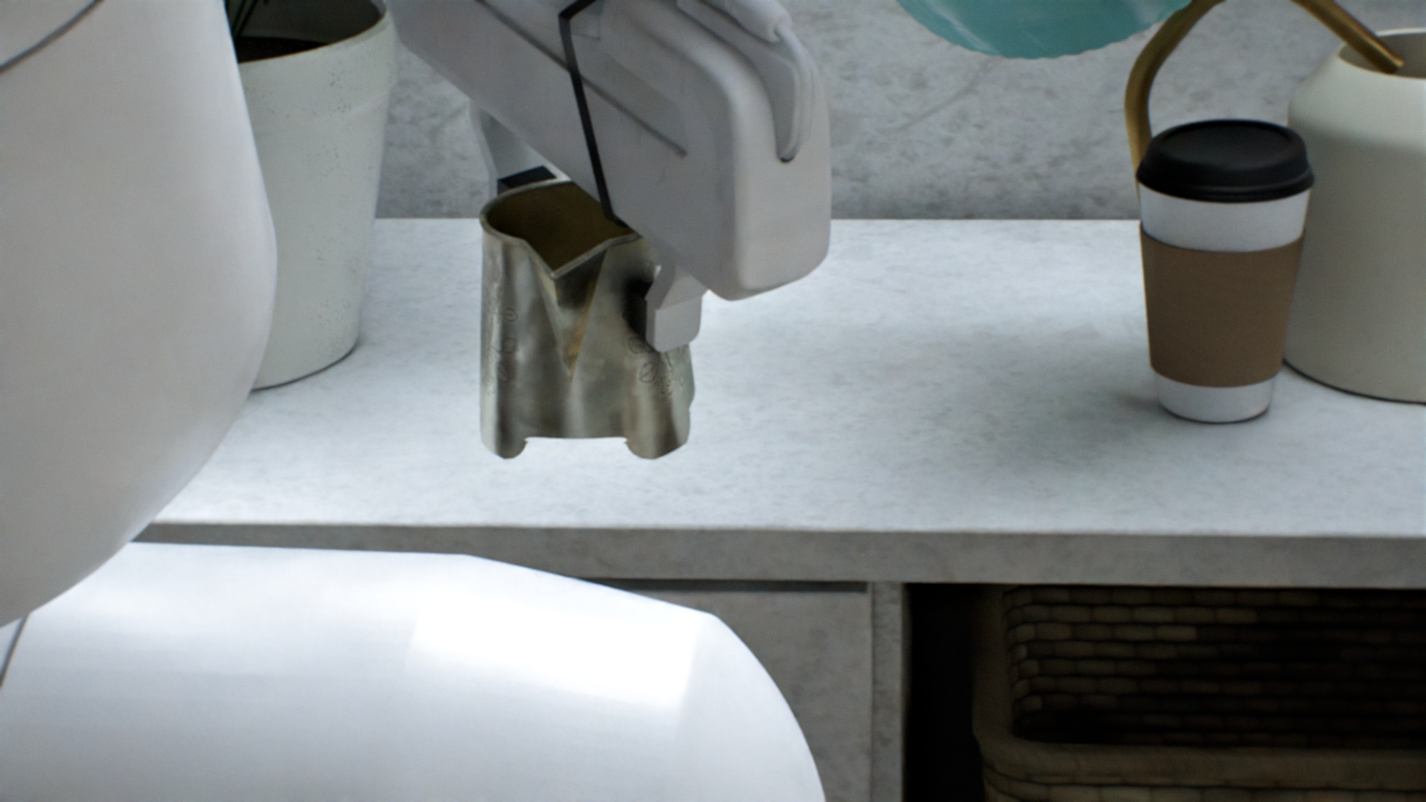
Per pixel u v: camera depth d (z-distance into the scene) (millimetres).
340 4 1215
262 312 402
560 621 464
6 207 346
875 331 1212
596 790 441
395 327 1231
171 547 492
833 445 1095
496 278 916
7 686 455
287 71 1100
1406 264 1099
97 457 376
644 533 1031
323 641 456
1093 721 1375
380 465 1087
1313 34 1327
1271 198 1061
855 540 1025
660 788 443
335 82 1117
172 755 445
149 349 375
